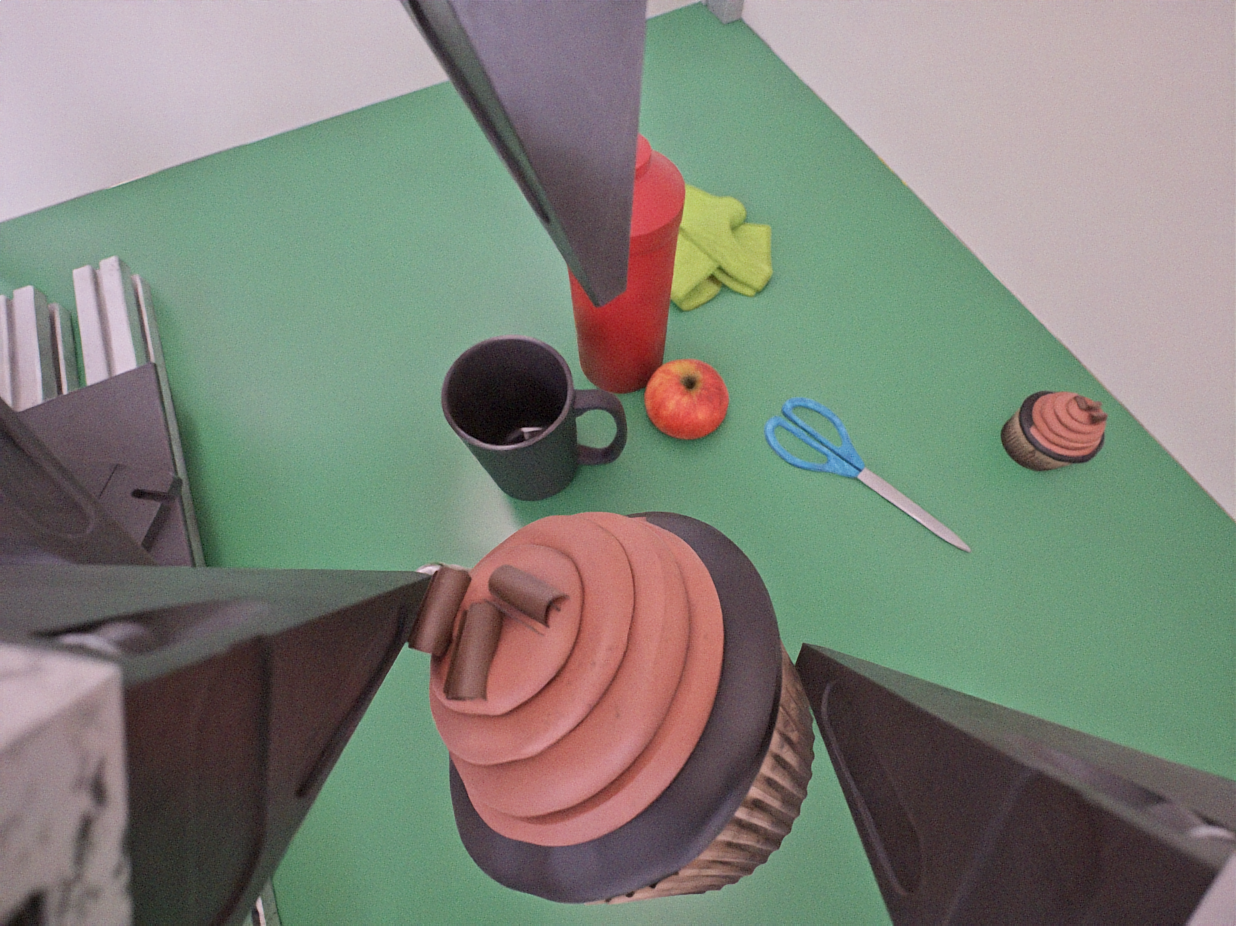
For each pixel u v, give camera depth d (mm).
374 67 611
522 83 55
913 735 64
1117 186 414
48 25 470
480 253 549
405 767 372
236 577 63
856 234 556
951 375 490
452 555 429
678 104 636
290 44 559
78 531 65
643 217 312
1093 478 451
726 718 71
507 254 548
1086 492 446
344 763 373
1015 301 522
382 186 587
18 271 545
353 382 491
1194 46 344
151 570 59
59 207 579
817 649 93
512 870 78
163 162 595
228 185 590
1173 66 357
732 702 72
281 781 52
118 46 502
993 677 391
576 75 56
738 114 629
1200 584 416
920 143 548
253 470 458
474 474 455
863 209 570
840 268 539
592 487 450
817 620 408
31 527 59
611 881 70
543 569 77
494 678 70
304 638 51
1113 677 391
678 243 521
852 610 410
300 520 441
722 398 423
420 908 341
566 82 56
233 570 67
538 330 512
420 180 590
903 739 66
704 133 616
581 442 466
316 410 480
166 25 505
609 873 70
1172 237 396
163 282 538
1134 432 467
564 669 70
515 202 576
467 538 434
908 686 75
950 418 473
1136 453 459
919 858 60
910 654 398
